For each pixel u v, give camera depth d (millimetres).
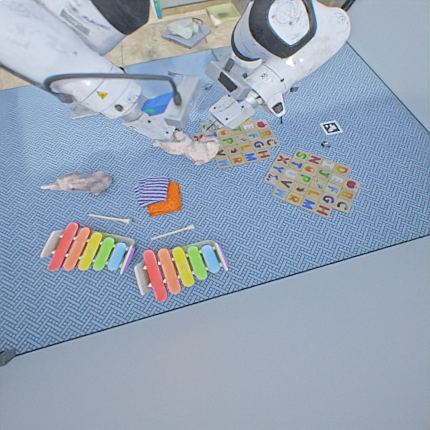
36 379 364
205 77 724
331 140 631
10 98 701
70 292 495
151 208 526
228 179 591
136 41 1875
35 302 489
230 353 315
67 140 641
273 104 327
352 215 552
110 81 196
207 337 362
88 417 269
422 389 209
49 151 629
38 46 147
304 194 566
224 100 340
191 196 575
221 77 243
